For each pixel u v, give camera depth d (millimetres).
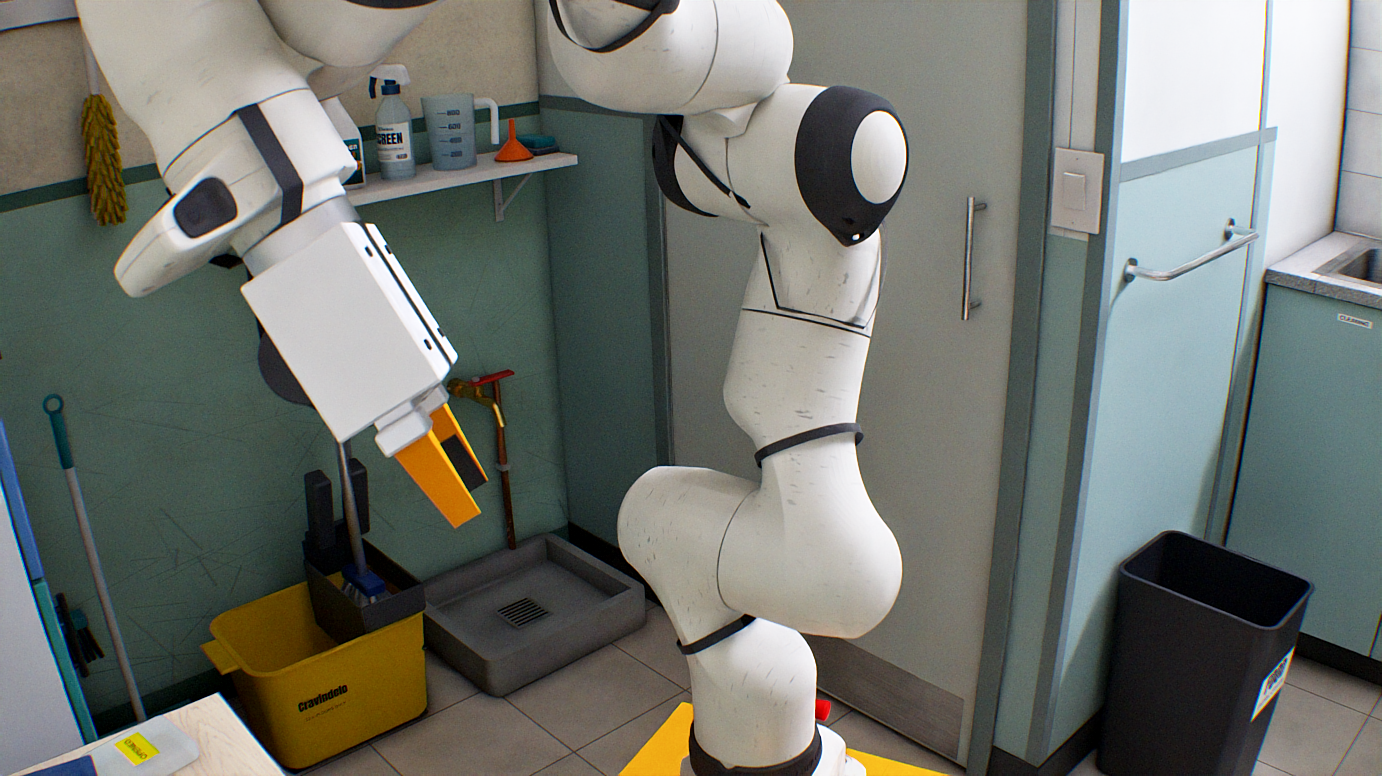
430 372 522
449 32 2299
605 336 2552
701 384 2345
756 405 886
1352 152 2338
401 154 2143
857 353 899
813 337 878
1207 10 1661
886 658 2151
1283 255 2190
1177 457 2002
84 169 1855
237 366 2167
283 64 529
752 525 879
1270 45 1887
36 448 1913
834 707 2287
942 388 1876
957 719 2049
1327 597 2181
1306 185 2212
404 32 562
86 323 1929
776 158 804
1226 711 1778
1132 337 1721
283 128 509
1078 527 1751
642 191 2318
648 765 1163
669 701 2325
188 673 2243
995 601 1895
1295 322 2102
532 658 2375
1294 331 2108
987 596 1906
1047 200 1624
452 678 2411
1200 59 1677
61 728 1100
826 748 1049
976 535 1904
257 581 2313
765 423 881
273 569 2334
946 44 1680
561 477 2837
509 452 2703
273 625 2243
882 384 1974
